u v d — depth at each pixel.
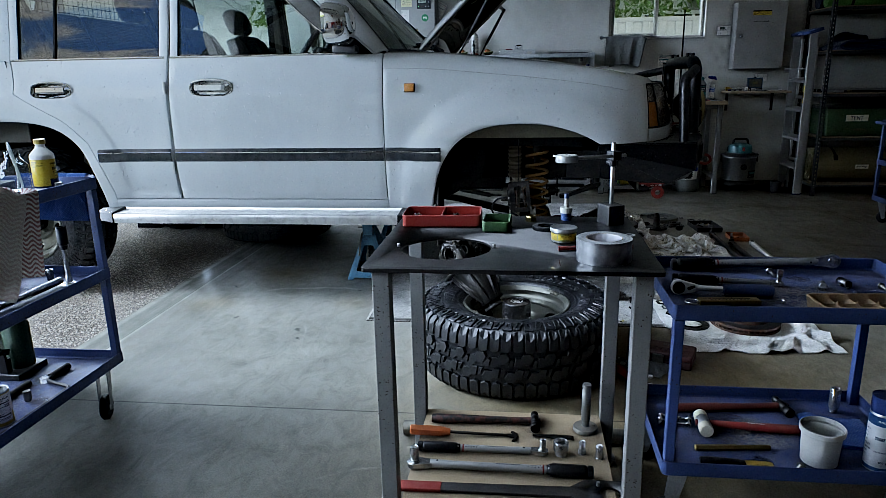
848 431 1.847
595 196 6.504
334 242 4.892
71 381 2.254
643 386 1.480
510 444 1.911
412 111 3.314
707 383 2.591
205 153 3.479
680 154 3.283
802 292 1.738
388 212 3.432
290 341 3.076
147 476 2.050
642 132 3.280
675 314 1.570
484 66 3.251
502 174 3.880
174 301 3.659
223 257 4.538
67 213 2.358
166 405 2.494
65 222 3.674
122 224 5.632
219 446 2.210
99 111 3.498
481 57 3.286
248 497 1.939
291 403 2.492
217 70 3.408
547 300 2.898
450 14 3.335
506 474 1.769
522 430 1.985
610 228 1.788
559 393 2.455
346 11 3.065
